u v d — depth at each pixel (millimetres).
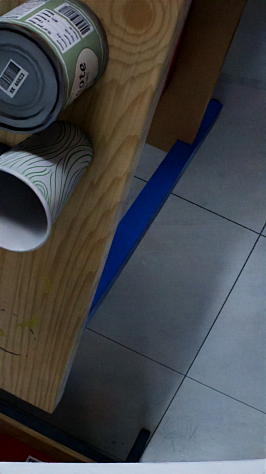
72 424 2402
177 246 1752
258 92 1428
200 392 2041
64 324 748
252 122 1473
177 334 1934
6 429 2171
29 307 755
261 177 1543
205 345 1917
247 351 1869
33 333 778
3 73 491
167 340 1964
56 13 494
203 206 1651
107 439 2374
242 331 1834
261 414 1996
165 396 2113
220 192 1609
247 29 1356
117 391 2190
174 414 2149
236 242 1674
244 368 1911
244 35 1366
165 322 1925
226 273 1741
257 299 1750
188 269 1782
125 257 1030
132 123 568
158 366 2044
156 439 2264
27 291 741
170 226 1724
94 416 2321
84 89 530
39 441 2135
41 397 848
